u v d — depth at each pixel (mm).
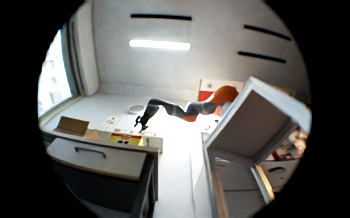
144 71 2597
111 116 1884
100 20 2147
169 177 1085
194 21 2110
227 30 2139
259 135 600
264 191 517
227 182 623
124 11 2071
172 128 1745
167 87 2736
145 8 2042
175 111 1137
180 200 905
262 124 568
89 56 2288
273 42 2148
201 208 655
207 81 2011
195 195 856
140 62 2513
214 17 2054
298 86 2508
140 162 545
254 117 552
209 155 573
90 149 529
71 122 816
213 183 442
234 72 2496
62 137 609
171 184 1025
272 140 606
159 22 2148
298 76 2399
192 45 2309
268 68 2397
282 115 538
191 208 852
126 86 2756
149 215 733
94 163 507
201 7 1991
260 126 574
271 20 1957
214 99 912
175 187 1002
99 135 1272
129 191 551
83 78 2275
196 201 798
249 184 610
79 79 2226
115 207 693
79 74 2149
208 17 2062
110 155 560
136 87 2749
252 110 535
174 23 2145
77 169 515
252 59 2345
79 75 2159
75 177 550
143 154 588
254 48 2243
